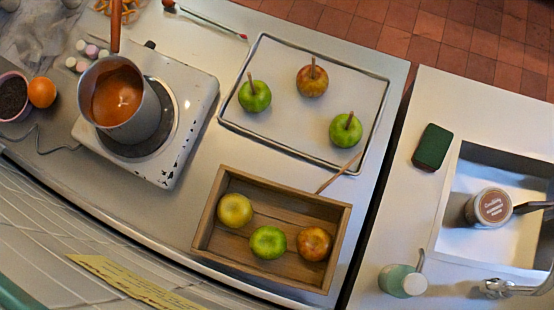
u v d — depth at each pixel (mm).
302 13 2139
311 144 902
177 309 366
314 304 693
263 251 704
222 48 1010
